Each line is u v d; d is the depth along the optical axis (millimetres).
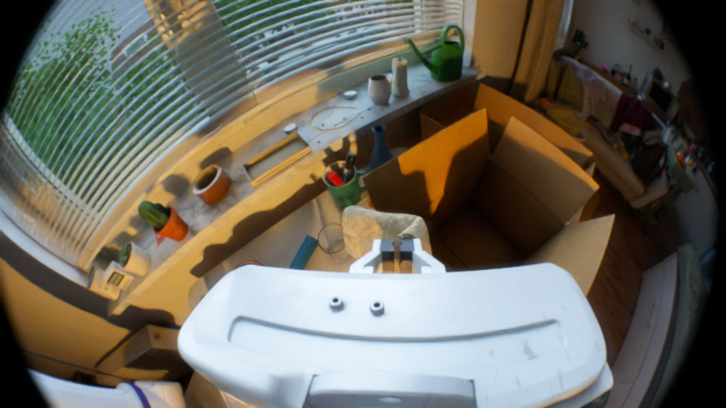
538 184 273
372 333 71
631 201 736
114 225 324
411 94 572
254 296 93
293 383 51
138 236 459
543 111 942
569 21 889
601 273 766
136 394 185
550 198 260
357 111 555
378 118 524
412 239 143
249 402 53
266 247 505
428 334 67
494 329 61
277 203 597
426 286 89
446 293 83
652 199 495
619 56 685
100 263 360
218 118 388
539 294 68
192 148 390
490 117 663
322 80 585
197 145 392
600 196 1041
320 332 74
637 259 653
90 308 282
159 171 361
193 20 255
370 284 96
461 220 456
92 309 290
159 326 572
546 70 841
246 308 85
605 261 791
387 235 194
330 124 540
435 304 79
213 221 427
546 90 1091
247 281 103
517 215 345
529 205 306
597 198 873
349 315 80
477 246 416
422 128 585
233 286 99
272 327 78
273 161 495
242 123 511
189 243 413
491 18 509
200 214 448
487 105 645
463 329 65
